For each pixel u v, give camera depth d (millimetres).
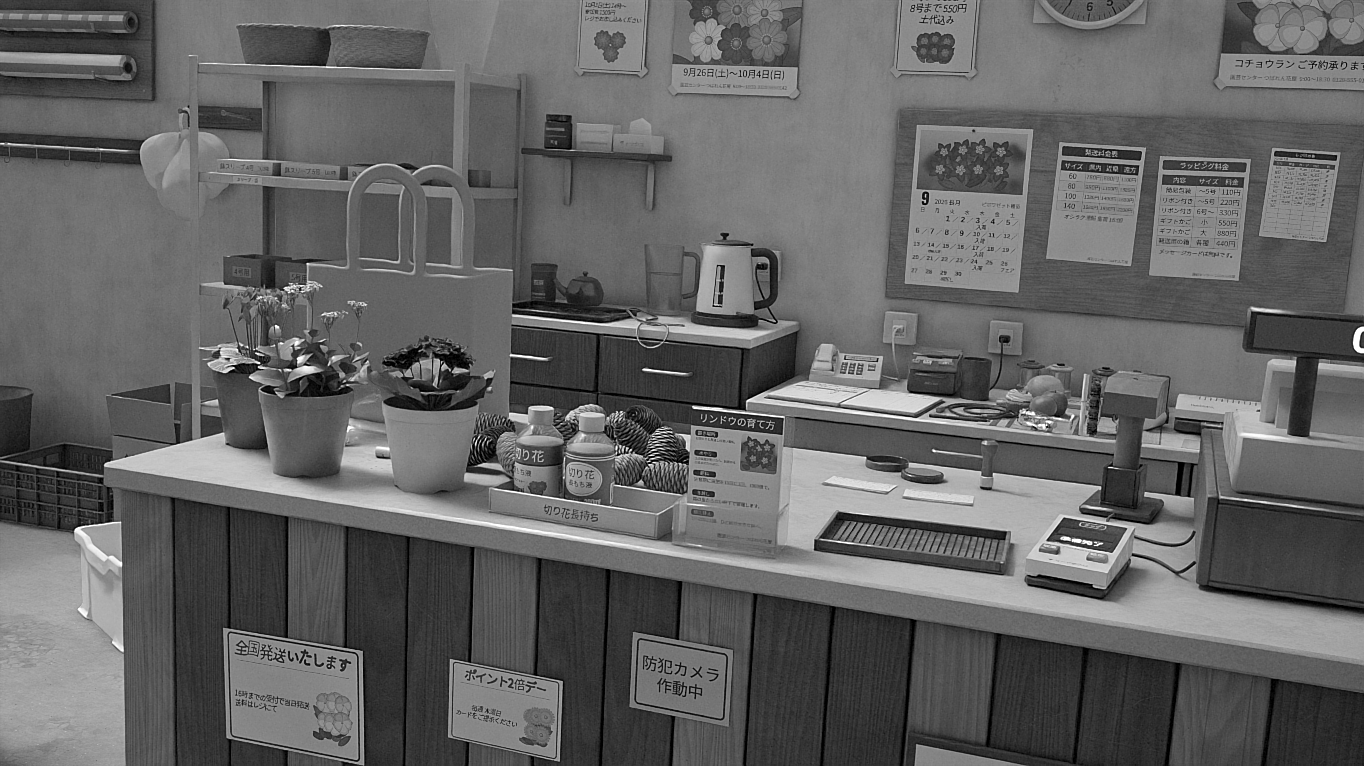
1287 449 1407
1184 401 3062
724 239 3551
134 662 1787
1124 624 1316
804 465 1935
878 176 3600
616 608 1526
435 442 1648
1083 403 2950
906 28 3516
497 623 1583
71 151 4515
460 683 1611
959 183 3512
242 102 4271
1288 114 3236
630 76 3806
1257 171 3262
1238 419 1511
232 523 1699
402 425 1645
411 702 1640
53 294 4647
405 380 1669
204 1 4269
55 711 2969
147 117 4407
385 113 4096
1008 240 3489
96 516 4260
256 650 1711
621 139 3672
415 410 1634
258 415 1844
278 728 1716
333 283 2040
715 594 1480
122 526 1762
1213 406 3034
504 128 3964
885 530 1597
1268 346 1412
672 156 3794
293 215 4262
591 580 1533
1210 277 3331
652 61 3777
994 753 1388
